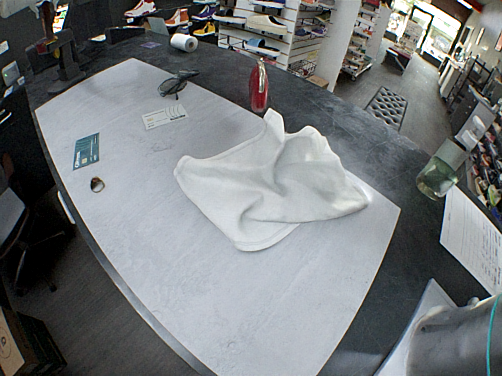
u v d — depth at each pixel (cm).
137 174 32.5
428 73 508.7
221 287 24.3
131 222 27.8
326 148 39.4
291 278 25.6
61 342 84.1
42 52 36.3
